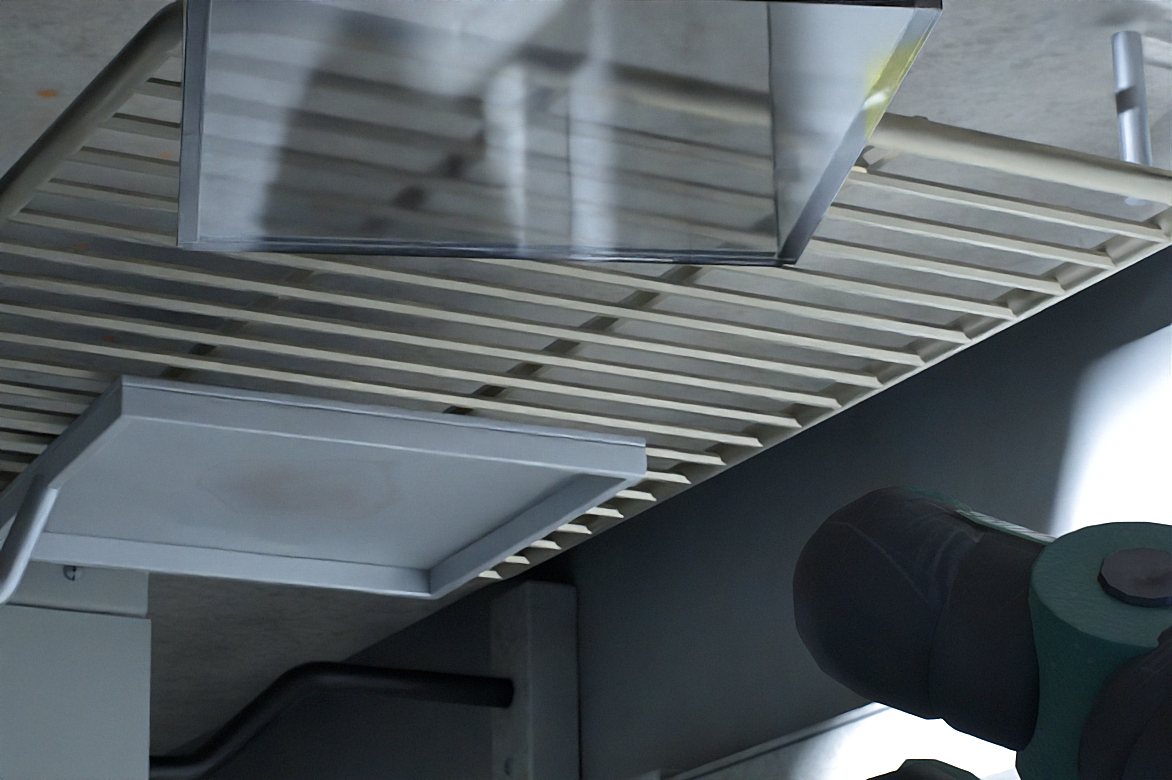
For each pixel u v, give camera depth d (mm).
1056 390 659
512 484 621
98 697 737
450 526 650
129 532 650
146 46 424
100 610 744
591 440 593
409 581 680
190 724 1021
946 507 173
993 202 485
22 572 590
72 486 617
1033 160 471
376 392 570
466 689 833
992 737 168
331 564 673
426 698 829
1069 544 168
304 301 629
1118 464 636
